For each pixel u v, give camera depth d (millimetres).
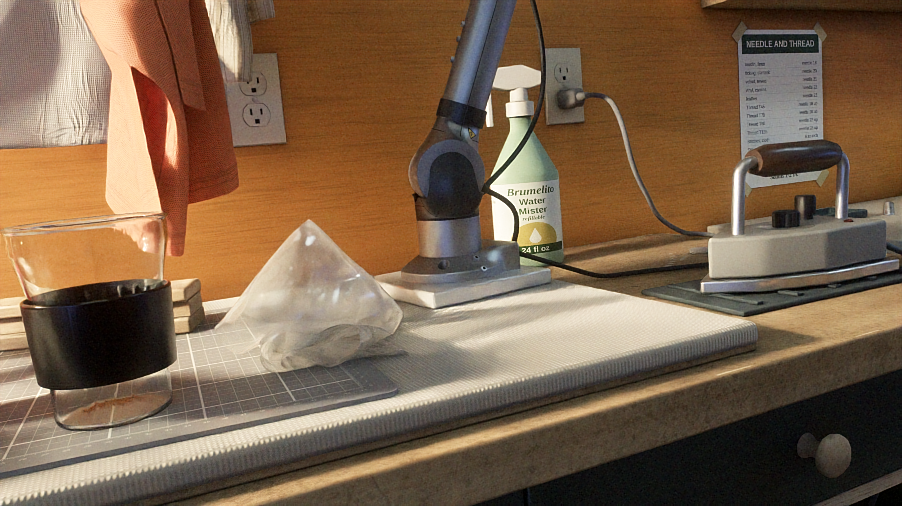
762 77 1277
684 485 512
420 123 1008
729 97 1250
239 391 444
